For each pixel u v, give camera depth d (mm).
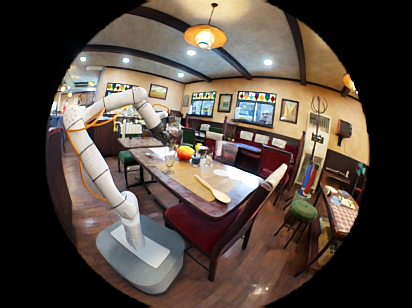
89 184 1204
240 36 1420
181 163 934
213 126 4067
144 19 903
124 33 1124
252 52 1856
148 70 3404
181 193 544
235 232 413
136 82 3437
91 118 313
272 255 751
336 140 1786
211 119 4208
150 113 521
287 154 1461
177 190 562
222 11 848
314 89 1998
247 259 744
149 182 1714
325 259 316
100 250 326
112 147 2354
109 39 1110
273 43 1317
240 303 319
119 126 1681
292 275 456
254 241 956
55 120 1343
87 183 1200
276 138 2898
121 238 479
